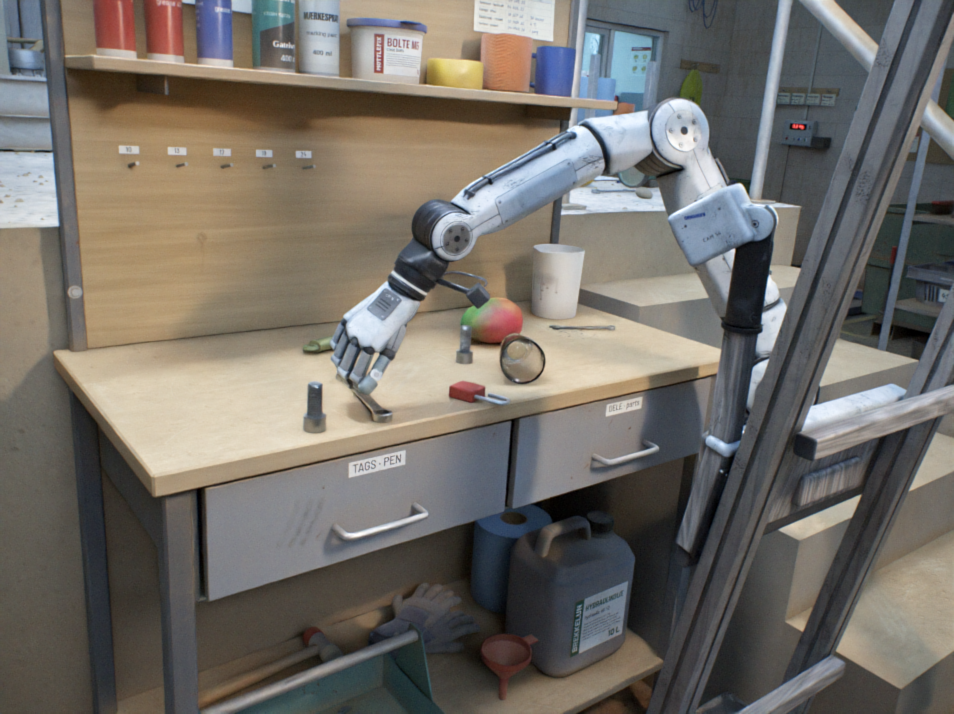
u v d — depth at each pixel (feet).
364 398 3.974
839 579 4.677
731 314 3.350
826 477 4.106
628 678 5.694
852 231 2.914
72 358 4.333
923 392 4.178
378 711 5.209
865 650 5.278
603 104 5.561
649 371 4.803
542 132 6.023
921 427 4.190
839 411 3.981
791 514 4.173
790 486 3.987
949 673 5.417
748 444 3.371
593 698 5.490
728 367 3.416
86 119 4.201
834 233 2.986
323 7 4.447
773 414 3.259
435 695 5.397
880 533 4.467
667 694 3.929
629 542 6.604
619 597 5.739
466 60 4.971
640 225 7.144
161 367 4.289
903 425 3.657
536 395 4.262
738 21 25.990
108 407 3.716
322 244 5.179
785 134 24.797
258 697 4.389
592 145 3.831
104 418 3.632
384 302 3.699
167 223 4.573
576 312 6.112
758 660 5.736
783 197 25.460
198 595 3.460
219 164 4.663
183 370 4.267
